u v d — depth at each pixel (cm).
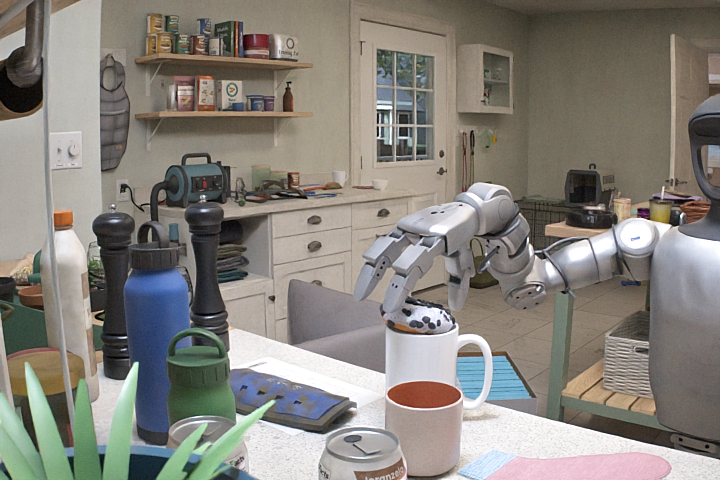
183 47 322.5
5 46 172.5
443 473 66.6
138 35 325.9
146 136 337.4
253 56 362.3
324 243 364.1
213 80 344.2
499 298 510.0
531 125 640.5
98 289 131.5
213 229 101.5
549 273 96.9
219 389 62.0
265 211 327.4
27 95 49.3
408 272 74.0
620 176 585.7
